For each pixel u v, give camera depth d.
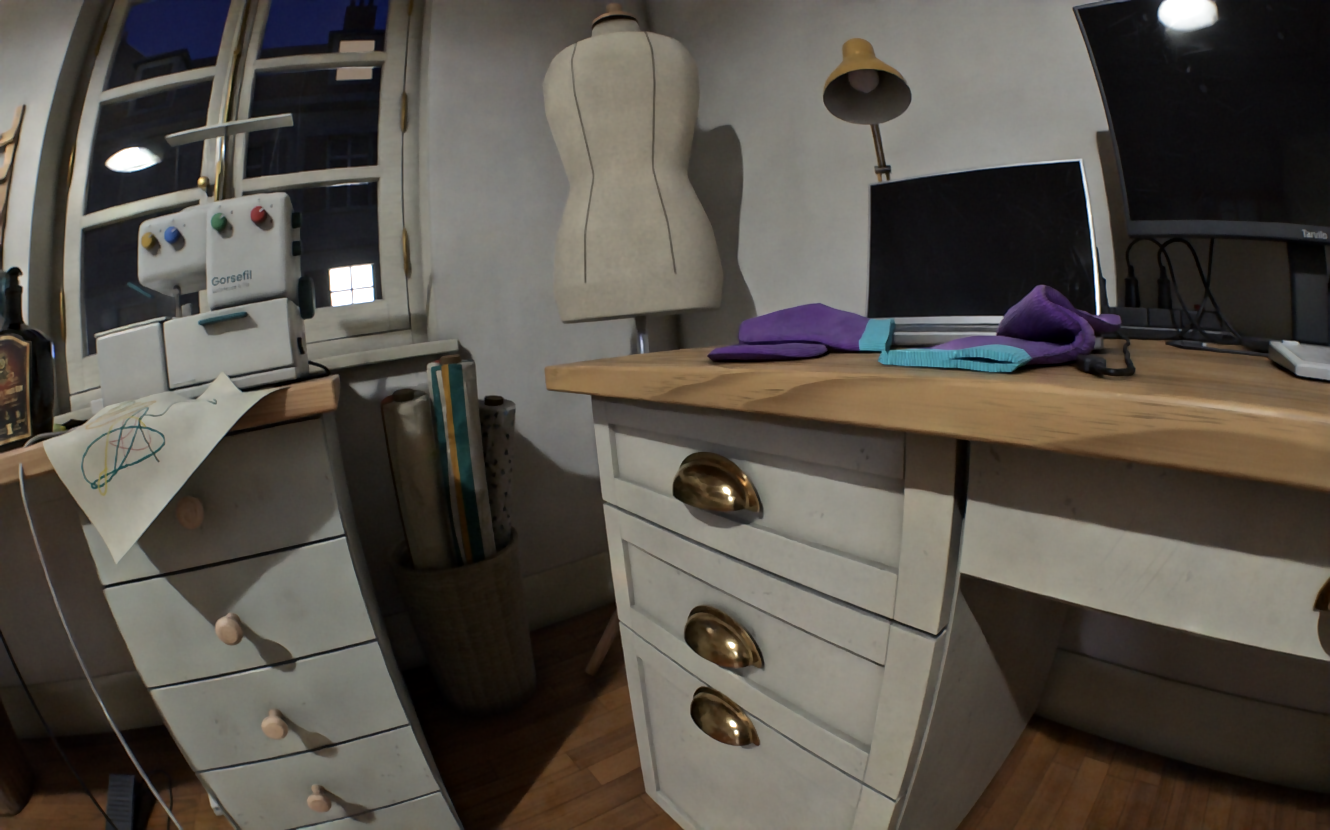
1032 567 0.216
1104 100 0.372
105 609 0.664
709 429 0.423
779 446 0.361
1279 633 0.092
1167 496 0.152
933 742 0.313
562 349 1.331
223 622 0.385
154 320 0.423
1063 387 0.161
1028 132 0.622
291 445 0.454
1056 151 0.593
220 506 0.408
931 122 0.768
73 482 0.269
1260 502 0.109
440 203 1.098
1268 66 0.153
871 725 0.328
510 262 1.222
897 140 0.839
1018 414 0.179
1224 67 0.210
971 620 0.305
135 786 0.459
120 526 0.305
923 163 0.809
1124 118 0.359
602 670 1.146
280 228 0.529
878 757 0.314
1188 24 0.224
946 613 0.274
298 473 0.461
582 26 1.223
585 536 1.426
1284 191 0.202
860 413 0.248
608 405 0.556
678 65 0.877
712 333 1.412
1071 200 0.433
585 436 1.396
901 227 0.610
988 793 0.598
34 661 0.486
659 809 0.717
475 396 0.875
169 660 0.362
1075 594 0.195
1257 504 0.110
